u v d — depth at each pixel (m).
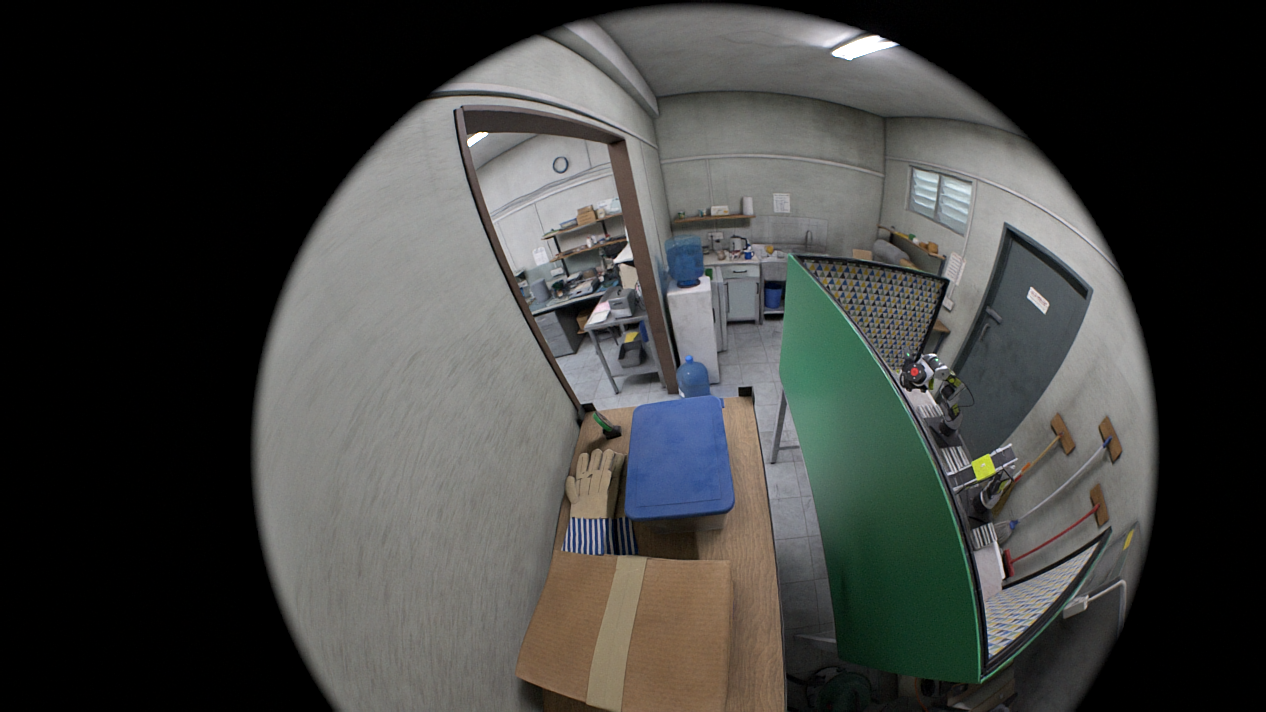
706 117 1.387
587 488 0.560
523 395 0.483
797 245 2.707
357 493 0.132
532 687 0.338
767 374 2.683
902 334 1.183
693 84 0.880
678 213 2.332
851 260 0.883
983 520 0.784
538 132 0.344
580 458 0.605
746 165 1.910
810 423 1.007
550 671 0.253
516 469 0.455
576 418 0.708
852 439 0.662
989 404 1.545
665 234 2.212
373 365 0.151
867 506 0.595
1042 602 0.227
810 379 0.945
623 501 0.557
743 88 0.978
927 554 0.357
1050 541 0.746
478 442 0.358
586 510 0.532
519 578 0.412
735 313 3.065
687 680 0.248
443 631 0.210
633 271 2.152
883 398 0.491
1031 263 0.619
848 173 1.797
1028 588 0.401
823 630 1.408
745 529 0.507
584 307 3.391
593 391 2.814
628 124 0.839
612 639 0.291
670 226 2.551
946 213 1.242
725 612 0.297
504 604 0.355
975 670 0.170
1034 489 1.005
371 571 0.129
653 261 1.697
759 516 0.518
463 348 0.313
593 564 0.383
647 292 1.783
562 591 0.354
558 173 1.755
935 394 2.216
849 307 1.094
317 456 0.074
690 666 0.259
